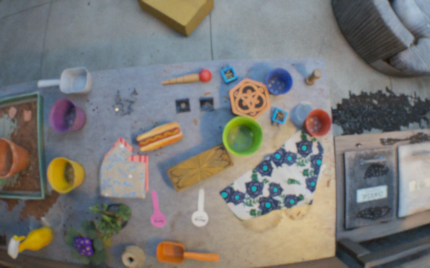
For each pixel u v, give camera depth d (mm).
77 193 942
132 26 1895
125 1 1916
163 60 1868
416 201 1025
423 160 1042
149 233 928
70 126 963
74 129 904
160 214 932
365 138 1072
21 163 879
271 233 926
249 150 902
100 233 915
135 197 919
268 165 935
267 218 931
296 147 951
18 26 1919
